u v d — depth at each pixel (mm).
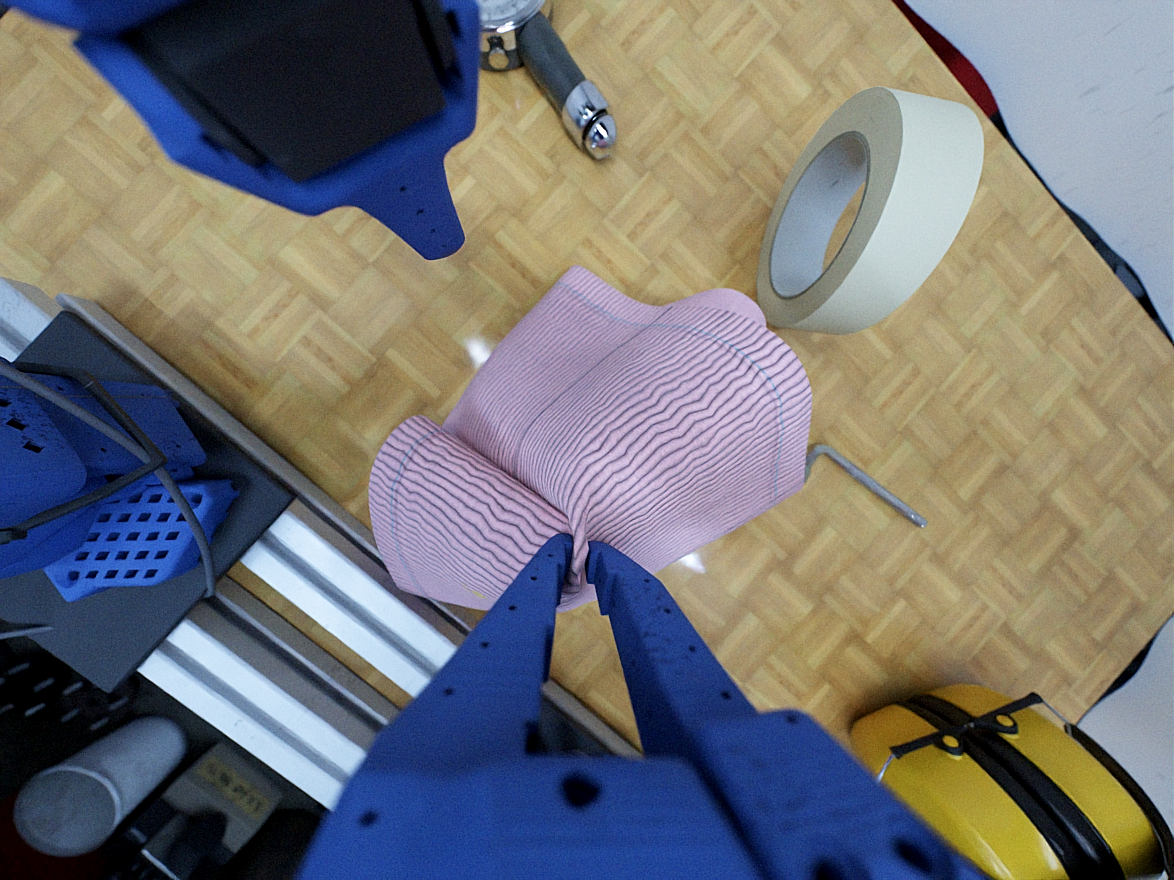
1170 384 293
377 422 244
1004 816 195
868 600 281
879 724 255
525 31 215
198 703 205
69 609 192
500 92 239
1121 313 286
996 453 283
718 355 140
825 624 279
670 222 253
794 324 208
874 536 279
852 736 270
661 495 121
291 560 210
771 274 239
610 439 114
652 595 83
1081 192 265
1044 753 211
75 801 859
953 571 286
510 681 58
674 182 251
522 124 241
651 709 65
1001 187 272
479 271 244
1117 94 224
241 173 55
